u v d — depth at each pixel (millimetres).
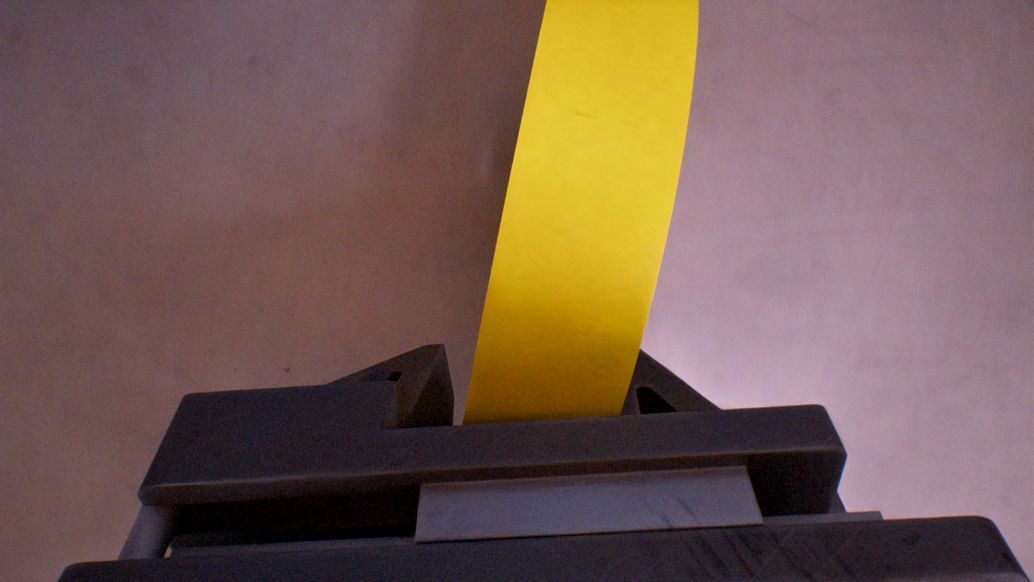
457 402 229
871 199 227
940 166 227
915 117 227
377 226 228
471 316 228
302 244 228
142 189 228
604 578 76
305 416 98
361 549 81
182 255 228
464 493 89
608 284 107
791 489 92
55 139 227
